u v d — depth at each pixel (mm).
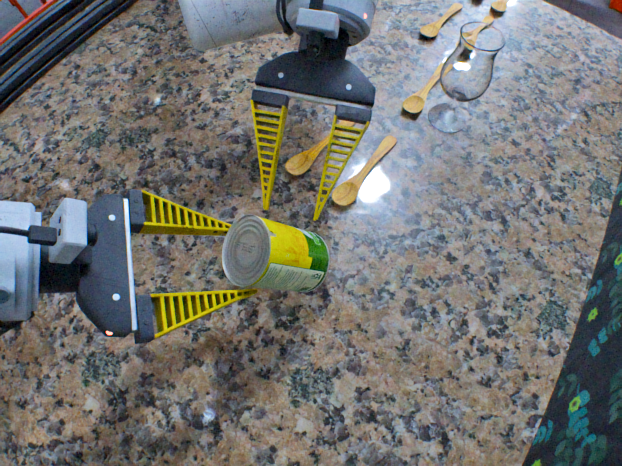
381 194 589
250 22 451
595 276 512
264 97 386
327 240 556
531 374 466
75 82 719
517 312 503
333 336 495
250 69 716
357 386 468
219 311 513
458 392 461
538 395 454
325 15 308
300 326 502
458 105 667
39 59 706
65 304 519
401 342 490
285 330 500
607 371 370
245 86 696
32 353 487
